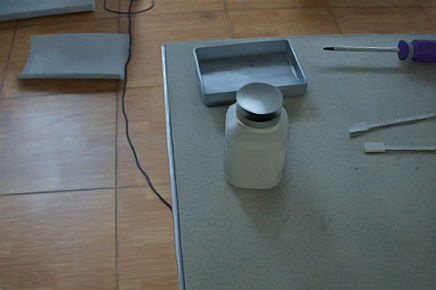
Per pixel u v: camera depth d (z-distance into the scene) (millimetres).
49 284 1367
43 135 1697
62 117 1747
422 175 584
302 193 568
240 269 511
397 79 684
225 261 516
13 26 2067
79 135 1698
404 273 507
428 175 584
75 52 1951
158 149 1665
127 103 1789
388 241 530
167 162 1633
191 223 544
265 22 2078
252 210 554
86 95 1813
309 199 563
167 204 1529
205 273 508
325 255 521
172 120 632
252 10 2128
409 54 693
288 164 593
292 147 608
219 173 584
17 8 2144
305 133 622
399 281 501
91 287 1366
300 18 2100
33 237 1457
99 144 1675
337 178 581
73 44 1958
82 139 1688
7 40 2010
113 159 1638
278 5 2154
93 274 1390
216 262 516
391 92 668
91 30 2041
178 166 589
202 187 572
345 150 606
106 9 2120
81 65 1910
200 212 552
